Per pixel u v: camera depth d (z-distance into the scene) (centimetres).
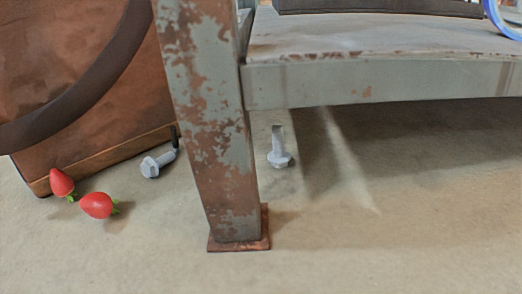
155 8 15.0
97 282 22.9
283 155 37.5
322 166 37.3
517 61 17.0
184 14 15.3
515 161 32.7
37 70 28.3
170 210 32.0
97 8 30.9
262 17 40.1
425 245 24.0
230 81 17.7
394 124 45.7
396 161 36.6
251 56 17.6
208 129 19.6
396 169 35.0
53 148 33.3
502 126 41.7
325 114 51.0
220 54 16.7
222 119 19.2
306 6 39.7
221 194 23.0
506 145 36.5
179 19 15.4
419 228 26.0
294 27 27.9
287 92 18.6
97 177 38.9
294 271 23.7
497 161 33.4
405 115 48.3
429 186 31.3
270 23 32.5
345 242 26.0
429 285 20.2
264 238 26.8
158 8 15.0
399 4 39.1
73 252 26.1
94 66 32.8
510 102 50.3
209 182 22.2
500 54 17.0
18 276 22.4
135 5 33.3
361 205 30.2
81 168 37.3
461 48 17.9
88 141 36.7
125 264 25.0
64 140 34.0
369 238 26.0
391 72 17.9
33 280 22.2
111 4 32.0
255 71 17.8
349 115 49.9
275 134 35.4
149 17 35.3
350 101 19.0
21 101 28.2
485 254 21.4
